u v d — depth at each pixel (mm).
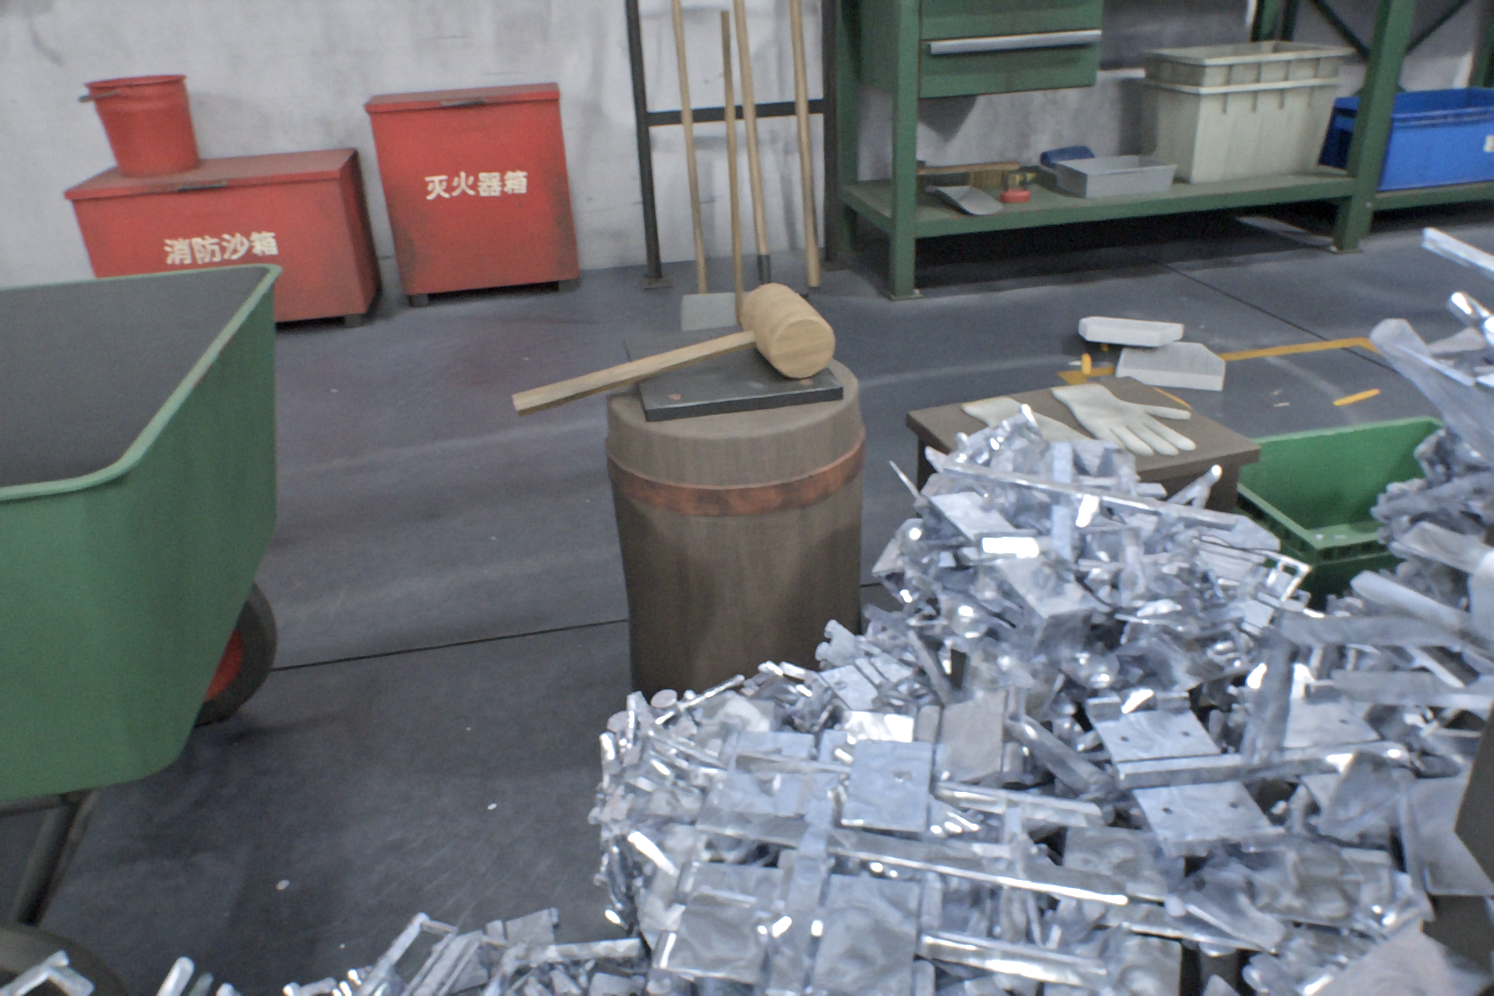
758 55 3096
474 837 1158
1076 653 513
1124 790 453
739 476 1102
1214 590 588
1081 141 3381
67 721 769
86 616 720
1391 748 440
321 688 1415
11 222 2932
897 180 2697
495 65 2983
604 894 1078
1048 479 625
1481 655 432
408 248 2910
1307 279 2812
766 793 407
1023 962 345
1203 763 437
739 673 1210
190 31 2816
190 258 2690
